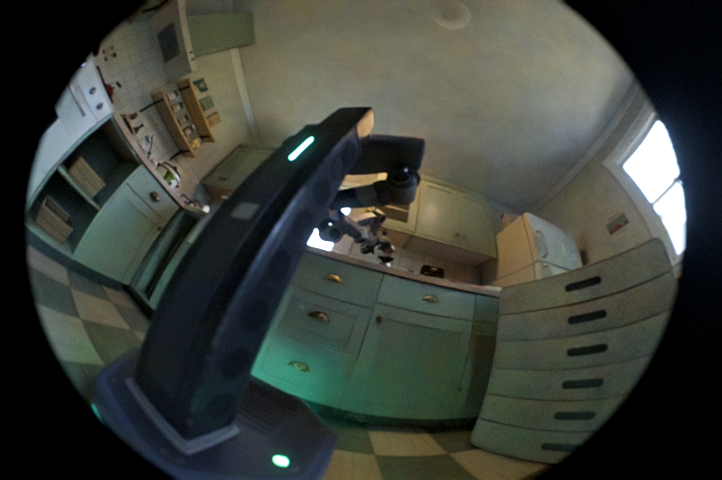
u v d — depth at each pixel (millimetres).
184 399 95
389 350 714
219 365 148
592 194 930
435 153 1868
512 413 283
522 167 1543
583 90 480
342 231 813
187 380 113
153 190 770
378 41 961
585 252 966
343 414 566
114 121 321
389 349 717
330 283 879
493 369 504
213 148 1661
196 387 110
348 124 441
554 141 1093
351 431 443
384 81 1316
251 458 81
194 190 1620
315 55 1171
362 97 1524
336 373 636
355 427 483
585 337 250
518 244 1136
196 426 78
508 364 464
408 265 1608
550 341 371
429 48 908
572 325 325
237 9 584
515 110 1080
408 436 423
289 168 327
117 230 559
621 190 548
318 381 612
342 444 335
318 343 711
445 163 1936
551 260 870
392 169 615
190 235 958
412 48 952
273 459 95
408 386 609
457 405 521
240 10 606
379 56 1096
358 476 161
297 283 865
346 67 1256
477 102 1196
